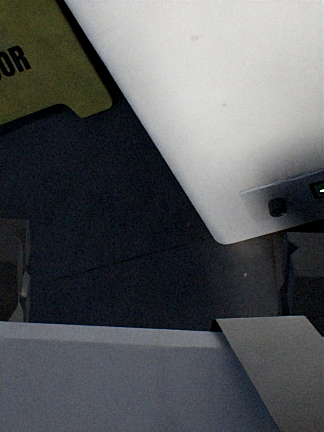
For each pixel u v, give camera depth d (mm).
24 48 1725
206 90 1282
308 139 1382
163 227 1699
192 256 1664
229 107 1313
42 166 1818
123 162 1765
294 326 144
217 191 1466
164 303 1654
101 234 1734
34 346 138
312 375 128
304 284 178
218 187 1458
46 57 1737
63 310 1711
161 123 1328
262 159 1411
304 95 1305
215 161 1406
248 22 1188
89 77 1765
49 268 1746
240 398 131
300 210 1518
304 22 1196
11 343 139
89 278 1714
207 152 1388
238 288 1620
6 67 1748
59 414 127
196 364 137
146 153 1756
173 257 1675
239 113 1325
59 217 1772
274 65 1253
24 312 192
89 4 1144
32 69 1751
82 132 1813
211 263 1649
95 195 1762
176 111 1311
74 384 132
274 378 127
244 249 1638
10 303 179
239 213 1518
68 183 1789
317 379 127
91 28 1177
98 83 1773
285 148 1395
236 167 1422
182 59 1231
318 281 177
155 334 143
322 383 126
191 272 1656
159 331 144
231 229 1552
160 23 1178
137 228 1714
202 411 129
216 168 1420
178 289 1653
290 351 136
